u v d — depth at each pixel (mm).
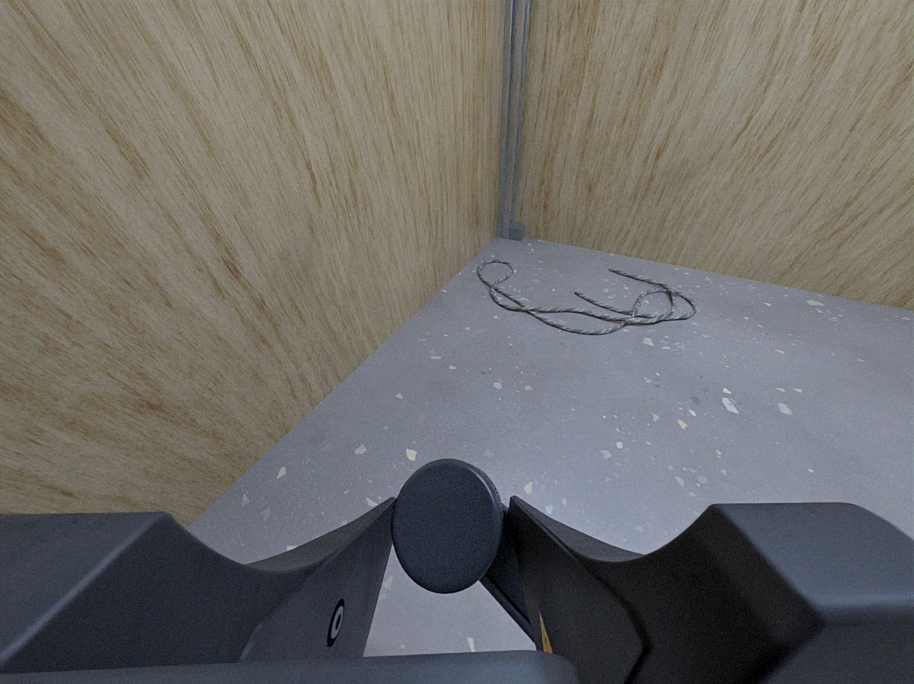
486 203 763
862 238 563
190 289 269
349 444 404
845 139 500
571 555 67
